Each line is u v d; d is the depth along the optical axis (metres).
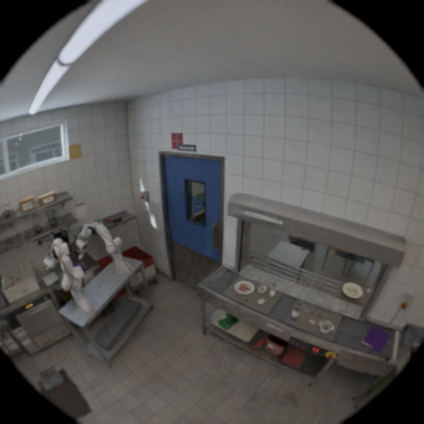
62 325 2.169
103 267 2.934
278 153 1.804
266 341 2.219
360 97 1.175
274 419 1.392
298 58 0.955
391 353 1.133
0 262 1.863
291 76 1.429
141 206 3.463
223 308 2.138
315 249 4.441
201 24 0.621
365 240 1.351
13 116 1.548
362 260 3.864
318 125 1.491
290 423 1.303
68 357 1.954
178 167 2.717
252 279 2.387
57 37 0.451
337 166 1.507
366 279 3.162
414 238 1.184
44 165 2.227
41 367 1.645
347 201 1.537
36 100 1.118
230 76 1.649
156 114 2.587
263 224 1.917
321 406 1.412
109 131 2.849
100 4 0.317
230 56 1.072
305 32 0.589
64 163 2.445
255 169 2.002
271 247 4.599
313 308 1.887
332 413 1.274
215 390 1.821
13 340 1.570
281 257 2.780
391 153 1.168
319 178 1.641
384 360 1.083
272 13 0.483
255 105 1.769
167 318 2.858
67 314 1.719
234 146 2.059
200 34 0.730
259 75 1.538
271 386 1.813
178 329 2.680
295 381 1.821
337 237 1.504
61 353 1.975
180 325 2.748
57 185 2.443
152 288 3.444
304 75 1.323
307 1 0.349
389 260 1.239
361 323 1.580
